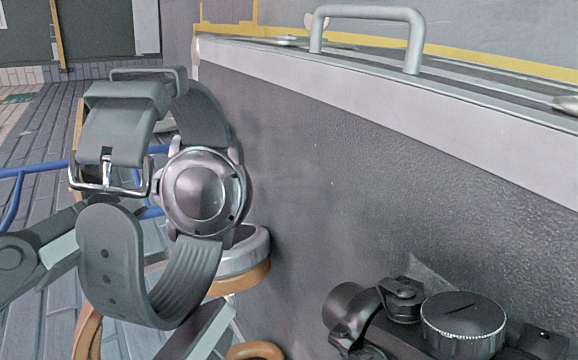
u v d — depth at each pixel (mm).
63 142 1414
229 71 323
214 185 129
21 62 2544
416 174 153
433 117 136
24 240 64
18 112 1821
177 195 131
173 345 93
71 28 2660
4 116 1733
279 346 359
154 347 549
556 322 105
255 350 352
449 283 146
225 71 332
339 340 140
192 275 123
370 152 177
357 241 201
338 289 168
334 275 231
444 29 662
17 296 69
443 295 120
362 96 171
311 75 206
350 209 202
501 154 113
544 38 500
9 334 521
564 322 102
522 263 114
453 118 128
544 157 100
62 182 1065
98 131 73
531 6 504
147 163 71
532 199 107
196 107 113
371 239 190
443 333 99
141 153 71
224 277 260
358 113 177
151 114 73
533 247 109
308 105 218
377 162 174
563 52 480
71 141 1423
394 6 178
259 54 259
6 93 2300
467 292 119
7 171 701
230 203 129
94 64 2908
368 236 192
